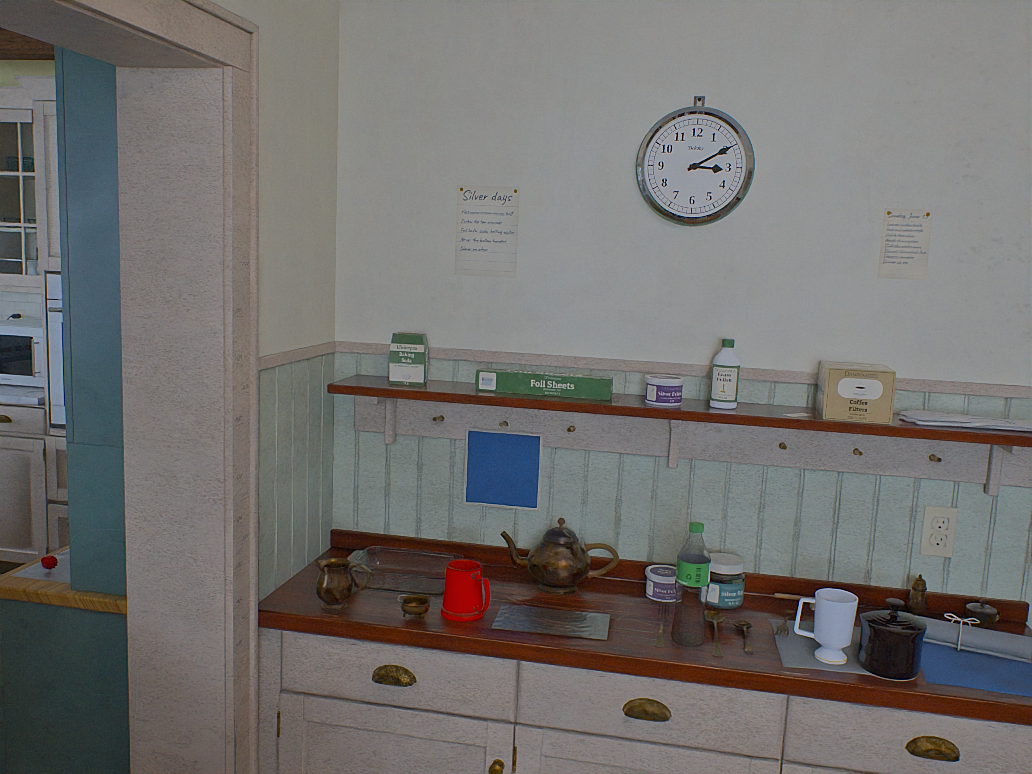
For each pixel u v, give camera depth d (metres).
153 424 1.815
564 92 2.111
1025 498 2.043
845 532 2.128
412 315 2.254
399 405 2.272
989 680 1.760
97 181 1.939
